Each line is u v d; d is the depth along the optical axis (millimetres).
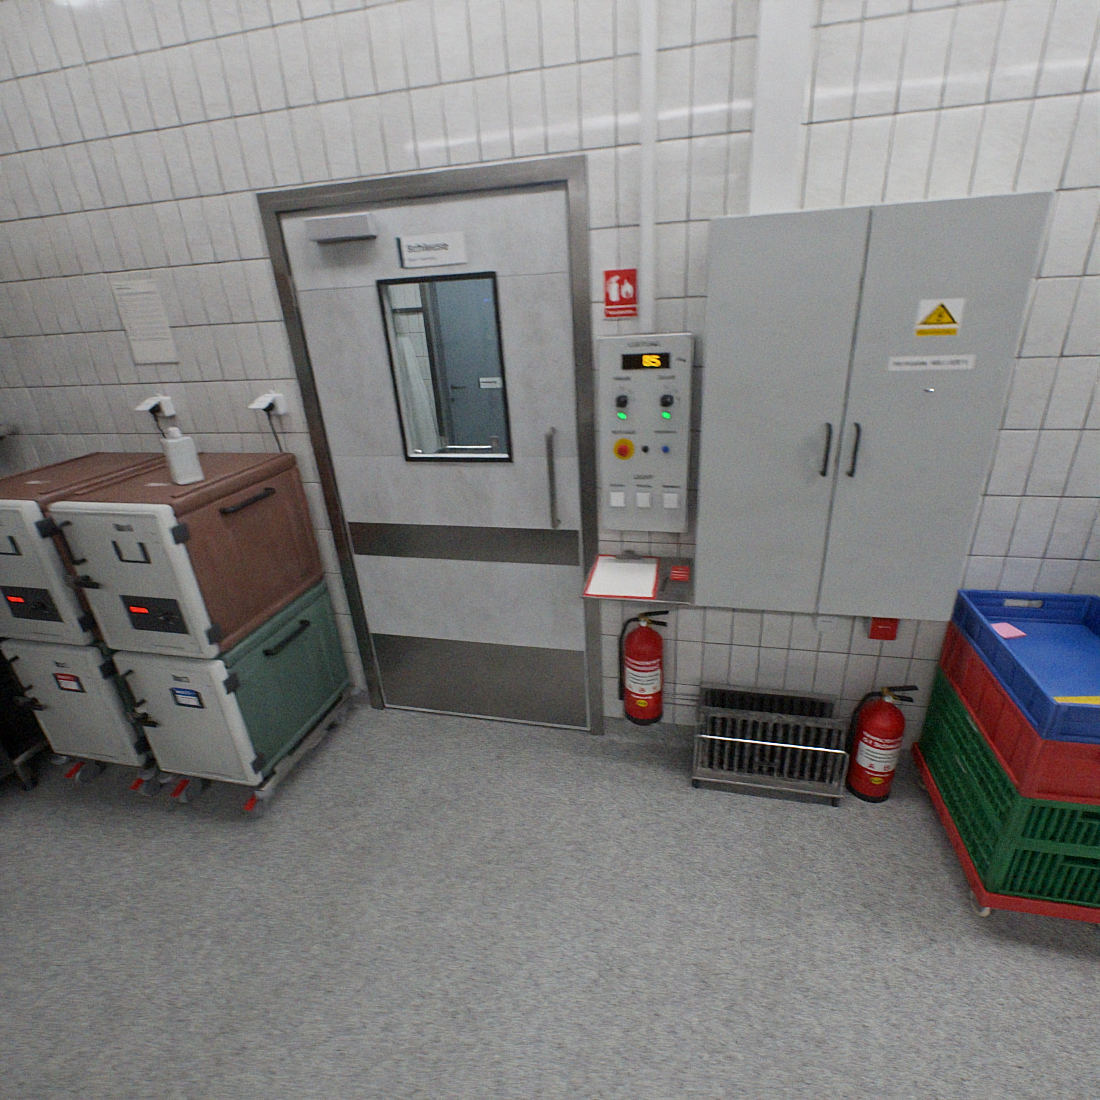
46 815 2328
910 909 1791
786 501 1759
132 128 1981
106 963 1774
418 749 2561
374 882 1979
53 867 2101
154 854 2130
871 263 1470
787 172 1540
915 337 1512
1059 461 1741
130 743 2248
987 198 1366
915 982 1605
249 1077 1489
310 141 1867
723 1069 1451
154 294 2210
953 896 1821
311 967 1733
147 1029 1602
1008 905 1643
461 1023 1576
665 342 1761
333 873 2019
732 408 1688
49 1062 1541
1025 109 1448
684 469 1903
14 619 2095
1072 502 1777
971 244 1408
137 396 2422
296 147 1886
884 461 1650
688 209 1704
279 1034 1575
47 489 1948
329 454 2331
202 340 2247
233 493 2008
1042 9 1371
